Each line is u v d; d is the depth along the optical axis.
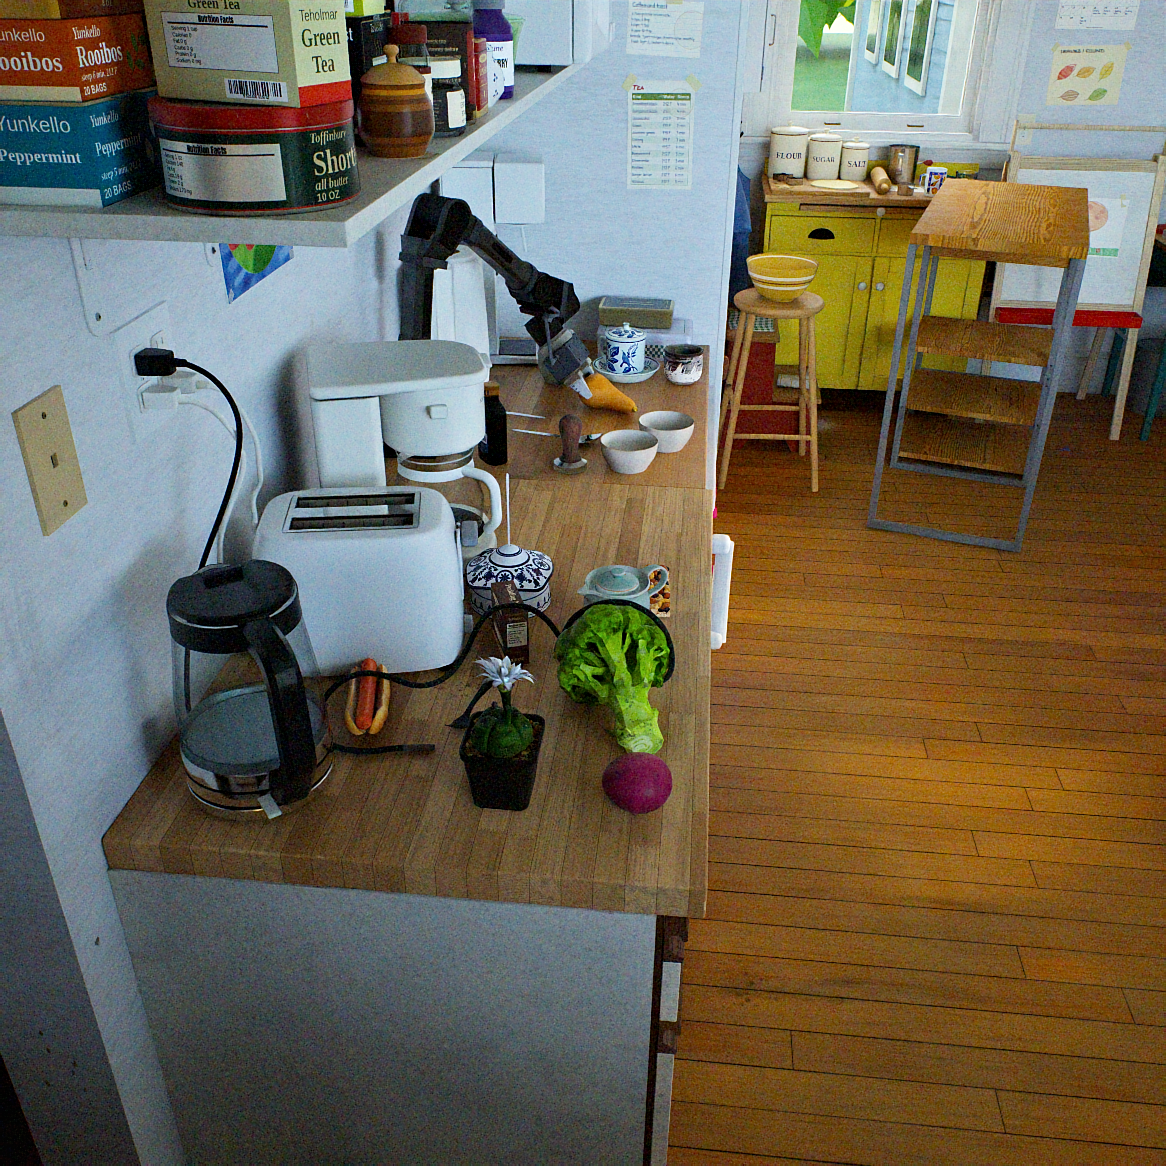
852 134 4.597
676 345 2.322
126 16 0.881
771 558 3.589
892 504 3.958
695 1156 1.792
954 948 2.177
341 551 1.269
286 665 0.994
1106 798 2.574
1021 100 4.471
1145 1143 1.821
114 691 1.119
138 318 1.111
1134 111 4.449
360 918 1.120
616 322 2.449
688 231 2.448
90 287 1.024
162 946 1.172
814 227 4.364
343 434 1.420
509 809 1.149
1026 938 2.201
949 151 4.576
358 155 1.095
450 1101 1.250
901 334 3.457
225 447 1.350
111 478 1.088
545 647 1.424
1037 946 2.184
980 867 2.373
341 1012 1.194
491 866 1.080
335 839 1.110
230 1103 1.293
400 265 2.084
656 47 2.275
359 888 1.102
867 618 3.268
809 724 2.811
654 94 2.318
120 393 1.096
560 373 2.116
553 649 1.301
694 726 1.281
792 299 3.840
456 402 1.466
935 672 3.023
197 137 0.810
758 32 3.537
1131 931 2.221
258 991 1.191
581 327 2.579
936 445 4.274
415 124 1.059
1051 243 3.198
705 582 1.577
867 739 2.759
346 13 1.060
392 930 1.124
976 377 4.397
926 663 3.062
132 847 1.107
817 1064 1.944
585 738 1.258
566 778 1.197
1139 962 2.152
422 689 1.339
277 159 0.821
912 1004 2.059
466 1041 1.197
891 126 4.610
